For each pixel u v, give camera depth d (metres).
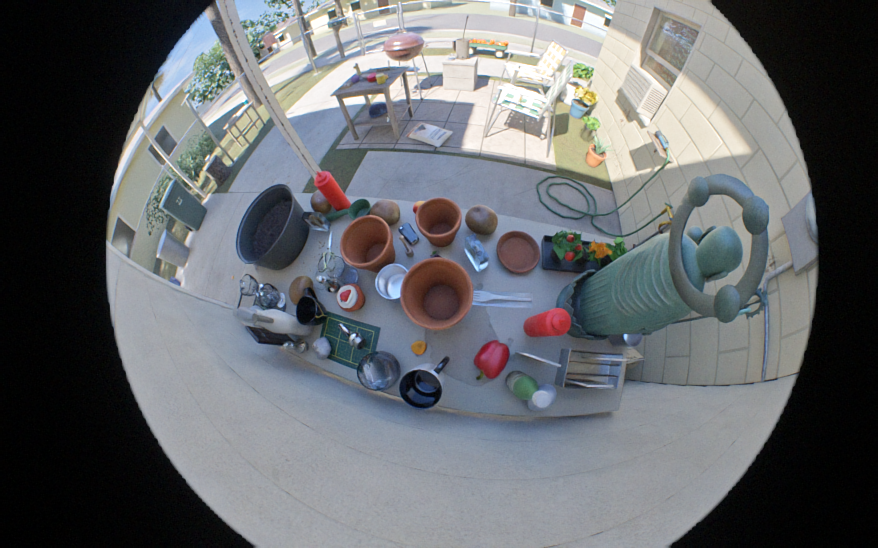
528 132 1.957
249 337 0.460
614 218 1.594
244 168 1.931
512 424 0.433
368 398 0.440
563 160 1.818
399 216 0.604
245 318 0.283
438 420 0.413
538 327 0.421
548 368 0.489
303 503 0.063
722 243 0.124
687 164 0.754
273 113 0.708
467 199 1.621
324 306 0.512
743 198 0.080
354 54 3.396
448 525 0.097
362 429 0.279
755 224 0.065
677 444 0.154
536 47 3.456
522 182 1.694
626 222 1.481
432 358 0.500
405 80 1.600
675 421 0.257
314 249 0.603
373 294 0.557
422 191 1.648
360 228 0.524
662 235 0.255
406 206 0.657
